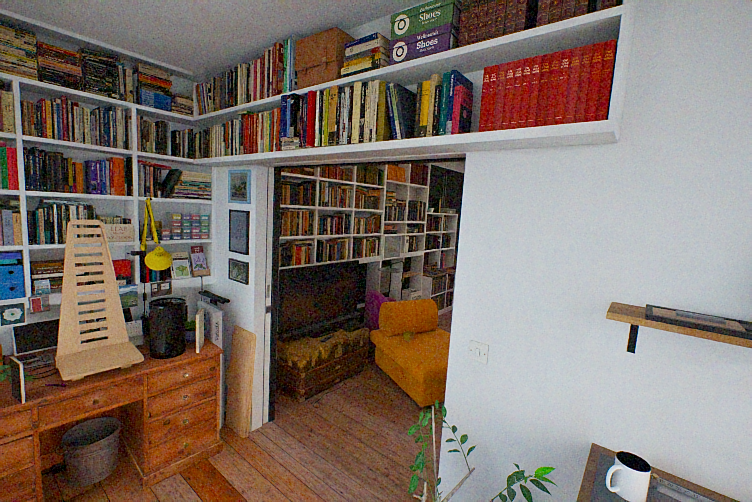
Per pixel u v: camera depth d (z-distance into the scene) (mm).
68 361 1914
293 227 3519
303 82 1835
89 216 2220
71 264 2028
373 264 4786
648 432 1128
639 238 1116
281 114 1863
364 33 1776
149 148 2449
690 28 1015
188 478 2199
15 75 1900
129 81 2317
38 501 1744
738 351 988
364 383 3516
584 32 1078
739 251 976
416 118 1411
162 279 2623
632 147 1114
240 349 2632
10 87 1965
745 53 949
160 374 2100
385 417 2964
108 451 2155
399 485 2242
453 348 1555
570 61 1063
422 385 3008
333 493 2149
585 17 1025
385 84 1490
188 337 2410
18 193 1958
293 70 1884
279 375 3271
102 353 2032
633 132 1111
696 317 946
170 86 2497
